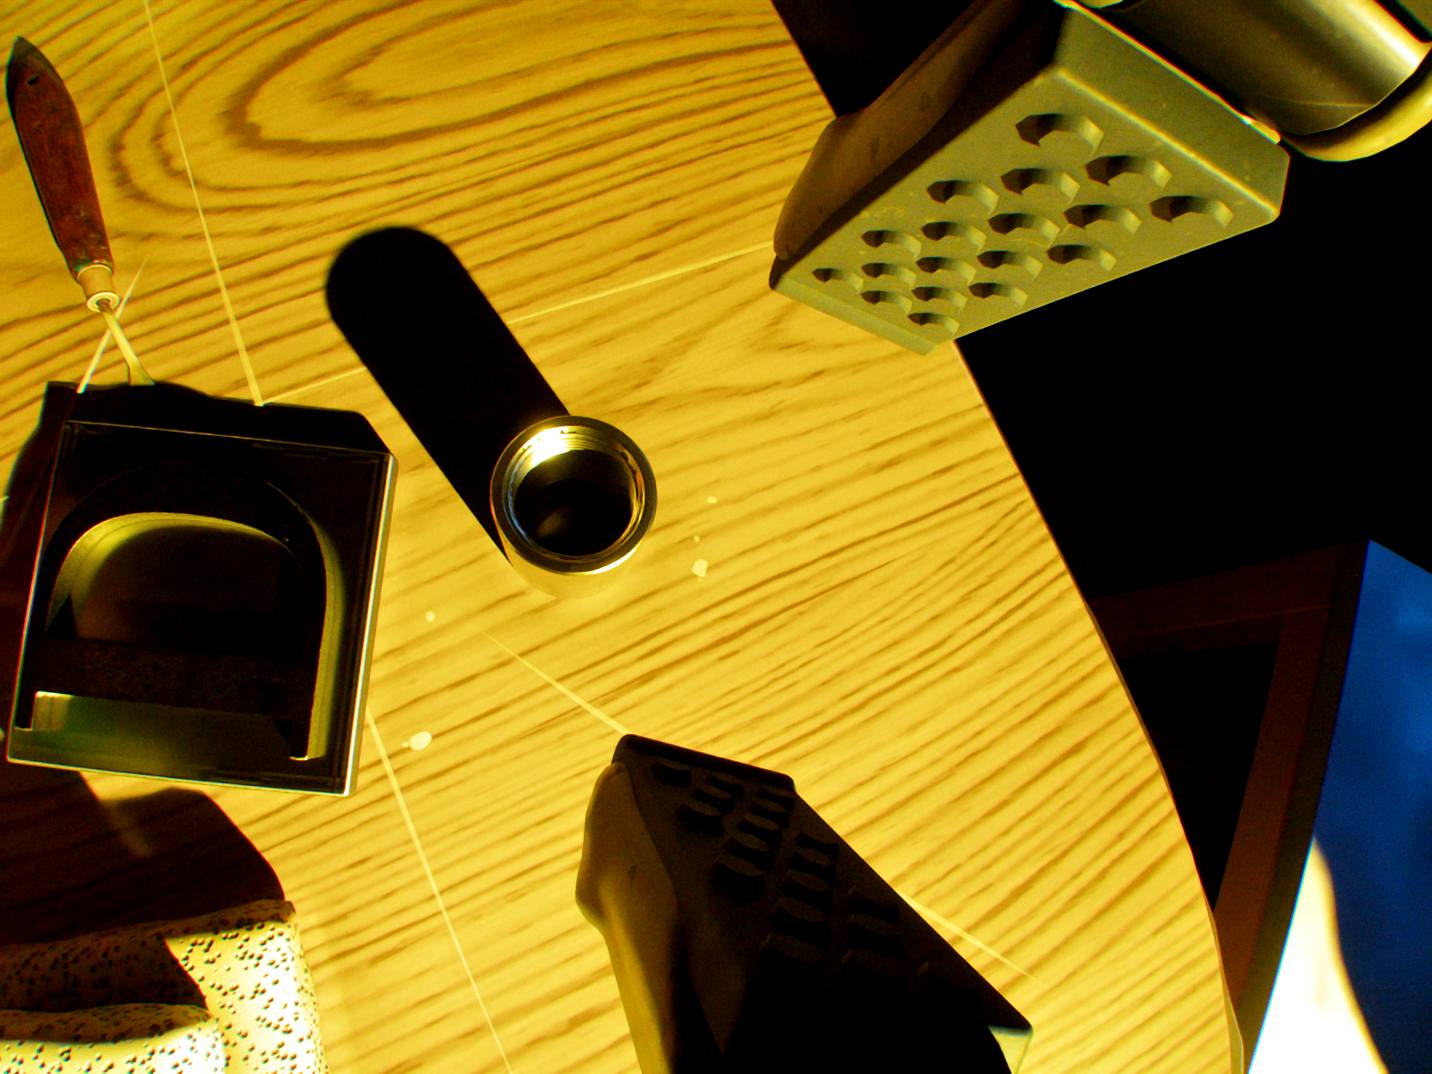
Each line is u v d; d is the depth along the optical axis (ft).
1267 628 1.392
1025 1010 0.802
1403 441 3.278
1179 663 3.651
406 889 0.726
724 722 0.797
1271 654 3.746
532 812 0.755
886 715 0.827
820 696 0.818
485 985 0.723
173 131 0.800
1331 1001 1.057
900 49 3.947
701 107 0.905
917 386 0.892
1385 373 3.563
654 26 0.914
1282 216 3.394
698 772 0.209
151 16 0.816
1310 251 3.348
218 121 0.809
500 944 0.731
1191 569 3.740
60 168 0.734
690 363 0.853
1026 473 3.670
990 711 0.846
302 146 0.820
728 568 0.823
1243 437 3.916
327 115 0.830
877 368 0.887
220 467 0.703
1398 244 2.977
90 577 0.695
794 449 0.856
